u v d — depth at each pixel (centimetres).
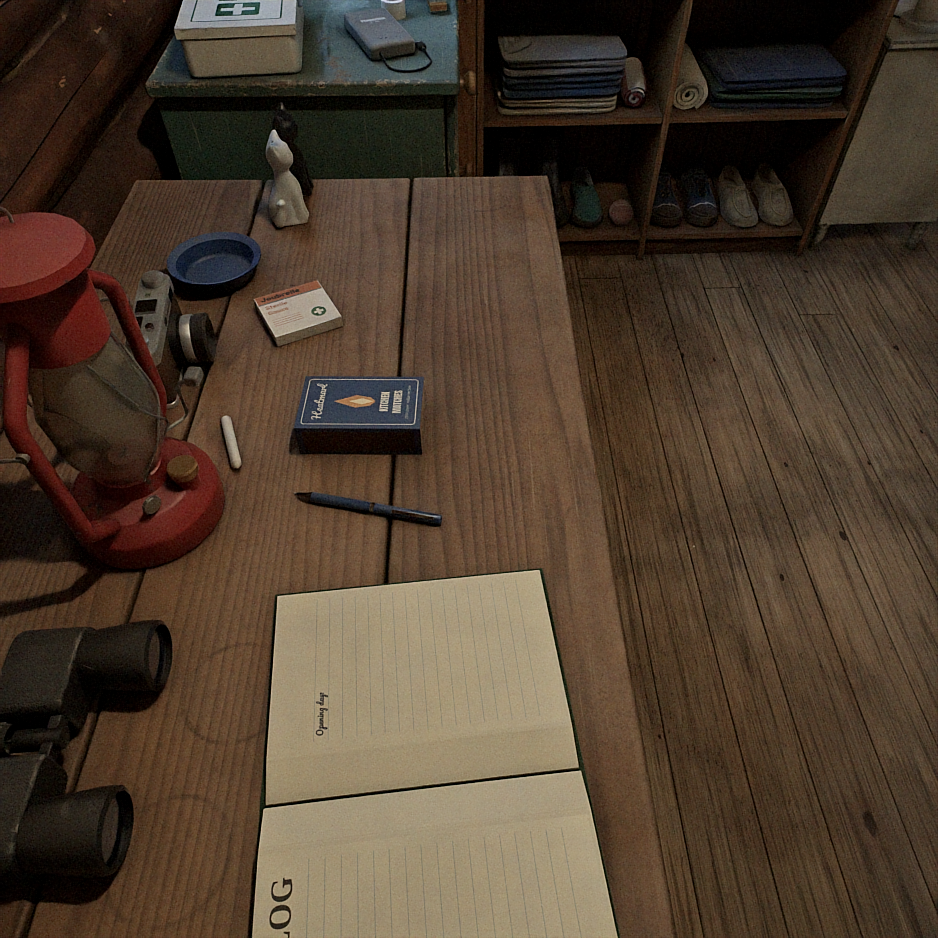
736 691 148.0
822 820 132.7
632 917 47.9
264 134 114.6
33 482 71.7
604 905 46.7
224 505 69.7
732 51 218.6
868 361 210.3
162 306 77.4
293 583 64.1
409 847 48.9
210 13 106.7
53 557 66.1
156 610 62.6
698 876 127.1
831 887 126.1
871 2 198.6
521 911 46.5
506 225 100.0
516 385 79.9
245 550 66.4
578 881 47.6
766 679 149.6
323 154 116.9
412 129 114.2
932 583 163.7
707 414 197.6
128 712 56.9
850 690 148.1
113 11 111.5
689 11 190.1
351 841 49.2
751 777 137.4
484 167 254.9
